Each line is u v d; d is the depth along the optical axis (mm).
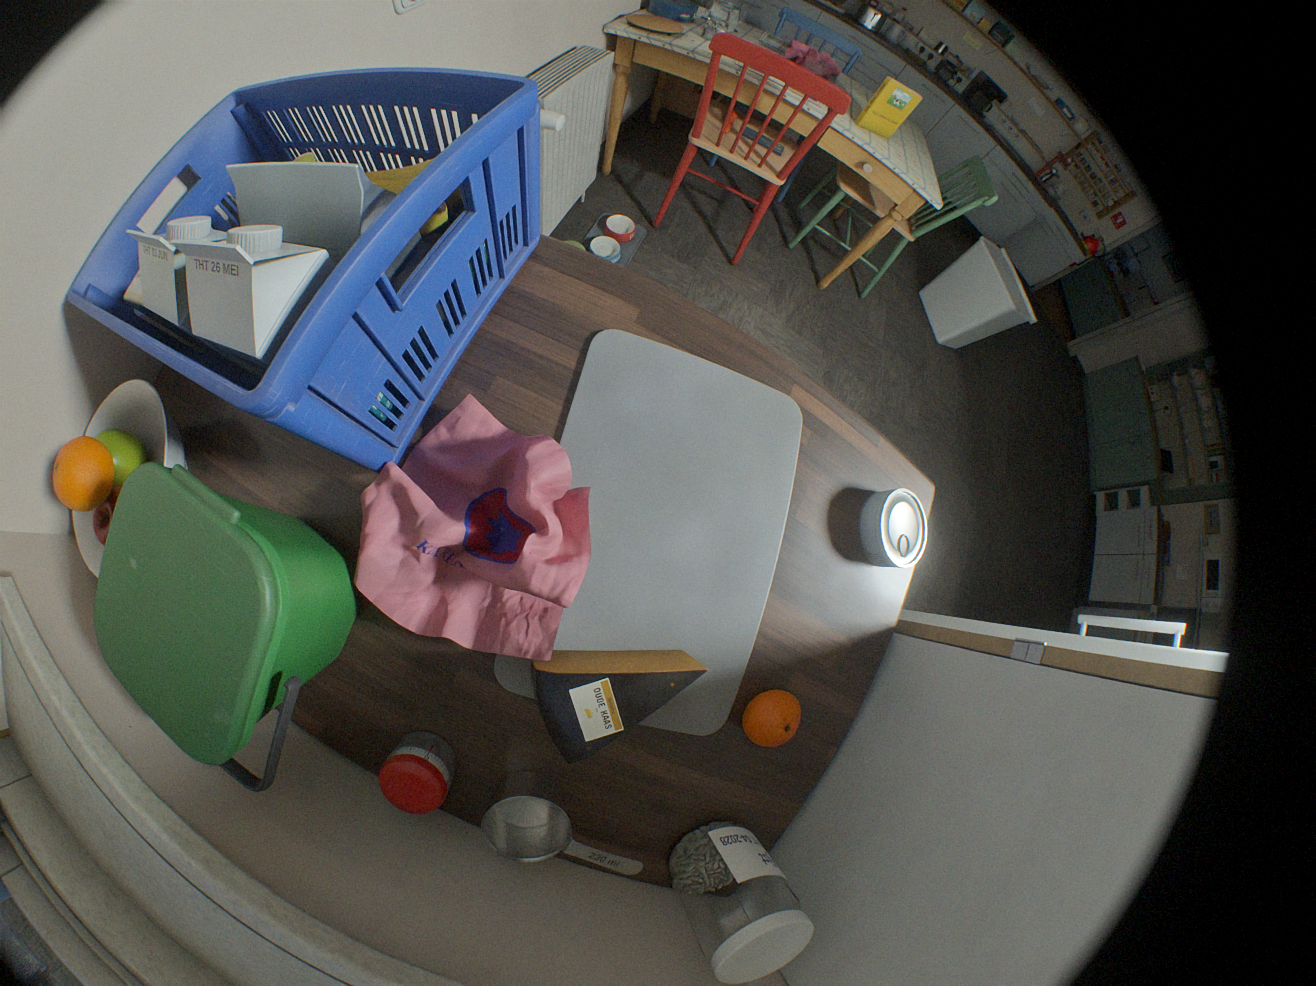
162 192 211
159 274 139
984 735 191
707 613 351
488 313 363
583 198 1280
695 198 1320
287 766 289
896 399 1298
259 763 269
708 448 357
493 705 349
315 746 341
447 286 268
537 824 343
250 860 173
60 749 122
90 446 219
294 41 179
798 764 350
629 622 350
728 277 1303
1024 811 108
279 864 186
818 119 616
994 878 96
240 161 256
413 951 172
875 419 1291
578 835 345
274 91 181
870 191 859
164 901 119
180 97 131
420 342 282
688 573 352
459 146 163
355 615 344
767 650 354
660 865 344
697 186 1323
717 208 1319
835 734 351
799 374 366
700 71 657
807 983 173
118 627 168
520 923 240
